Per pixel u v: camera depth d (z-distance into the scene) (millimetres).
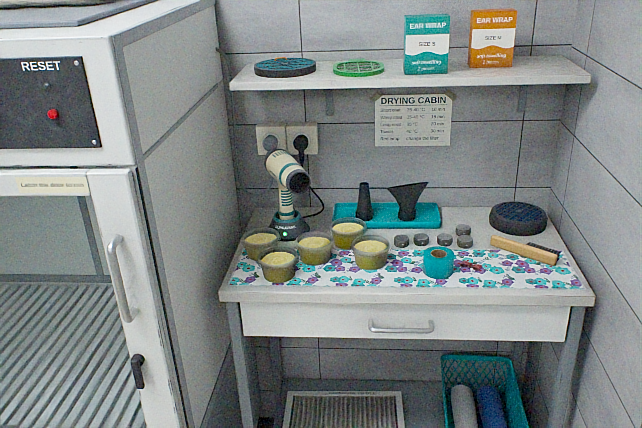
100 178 996
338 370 2024
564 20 1460
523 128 1590
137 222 1031
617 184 1203
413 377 2010
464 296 1294
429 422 1817
